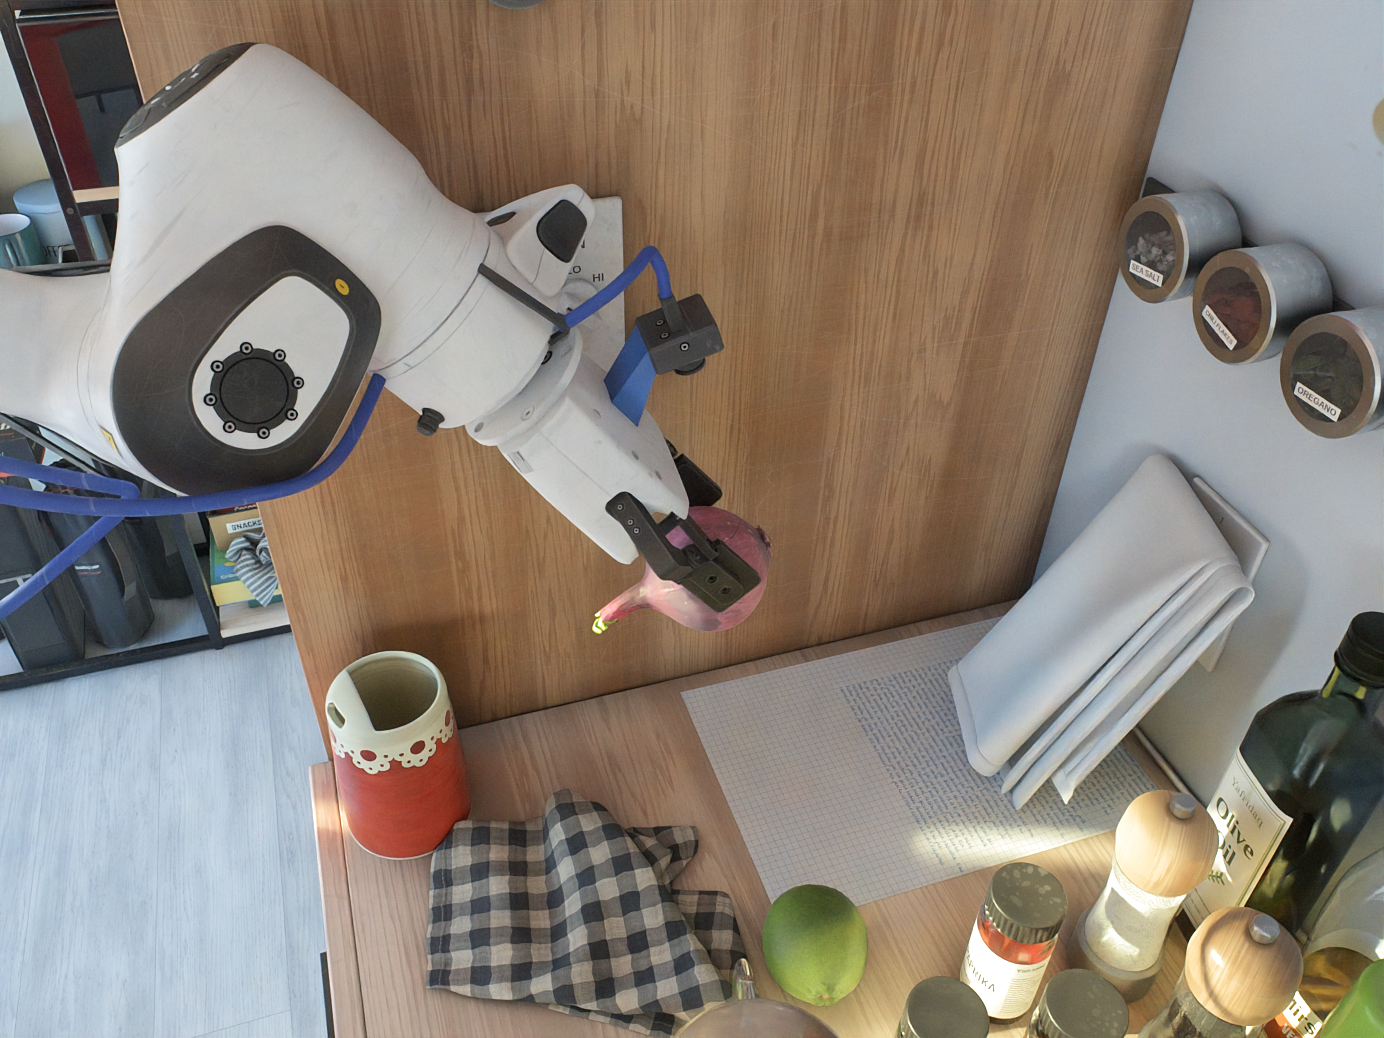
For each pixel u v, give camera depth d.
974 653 0.865
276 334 0.444
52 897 1.787
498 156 0.610
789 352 0.749
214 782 1.959
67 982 1.682
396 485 0.716
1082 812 0.814
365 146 0.470
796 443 0.799
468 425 0.580
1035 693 0.784
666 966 0.705
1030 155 0.715
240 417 0.444
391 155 0.481
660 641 0.878
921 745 0.858
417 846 0.770
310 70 0.468
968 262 0.750
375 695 0.780
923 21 0.639
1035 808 0.816
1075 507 0.899
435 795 0.753
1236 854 0.671
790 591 0.890
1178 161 0.722
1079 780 0.769
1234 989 0.567
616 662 0.877
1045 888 0.647
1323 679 0.689
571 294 0.657
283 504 0.698
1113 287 0.804
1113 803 0.821
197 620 2.255
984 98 0.680
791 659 0.924
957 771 0.840
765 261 0.701
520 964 0.710
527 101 0.597
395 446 0.698
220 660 2.175
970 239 0.740
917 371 0.794
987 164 0.709
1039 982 0.673
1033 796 0.824
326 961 0.751
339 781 0.757
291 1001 1.665
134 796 1.935
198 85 0.435
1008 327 0.795
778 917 0.691
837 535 0.868
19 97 1.803
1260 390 0.693
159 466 0.444
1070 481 0.899
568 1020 0.693
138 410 0.432
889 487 0.854
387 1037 0.683
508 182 0.620
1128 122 0.723
